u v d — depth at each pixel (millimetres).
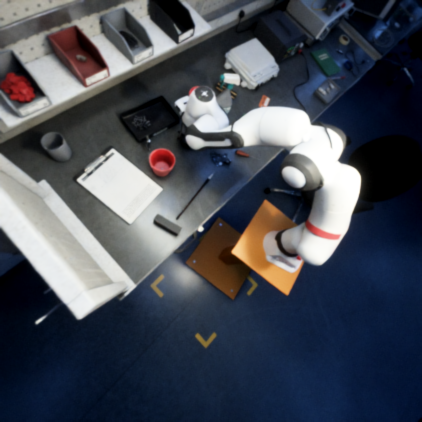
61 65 789
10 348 1380
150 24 942
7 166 644
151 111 1124
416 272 2310
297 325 1855
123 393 1452
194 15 1020
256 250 1083
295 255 981
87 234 894
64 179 936
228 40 1409
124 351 1519
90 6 758
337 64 1606
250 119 649
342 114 2732
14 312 1437
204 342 1653
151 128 1097
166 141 1101
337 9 1417
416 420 1857
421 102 3215
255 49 1314
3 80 719
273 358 1736
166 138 1105
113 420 1400
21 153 924
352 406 1772
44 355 1411
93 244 888
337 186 577
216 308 1742
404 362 1988
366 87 3002
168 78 1213
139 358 1528
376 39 1820
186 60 1280
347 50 1685
